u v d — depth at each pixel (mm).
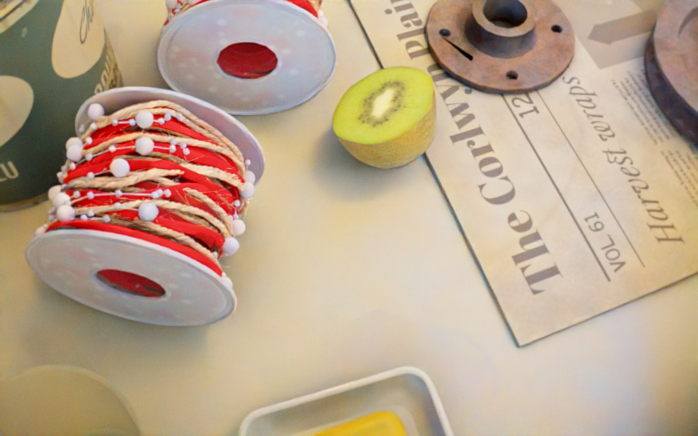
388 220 382
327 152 407
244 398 325
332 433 286
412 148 371
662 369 331
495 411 322
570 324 342
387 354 339
